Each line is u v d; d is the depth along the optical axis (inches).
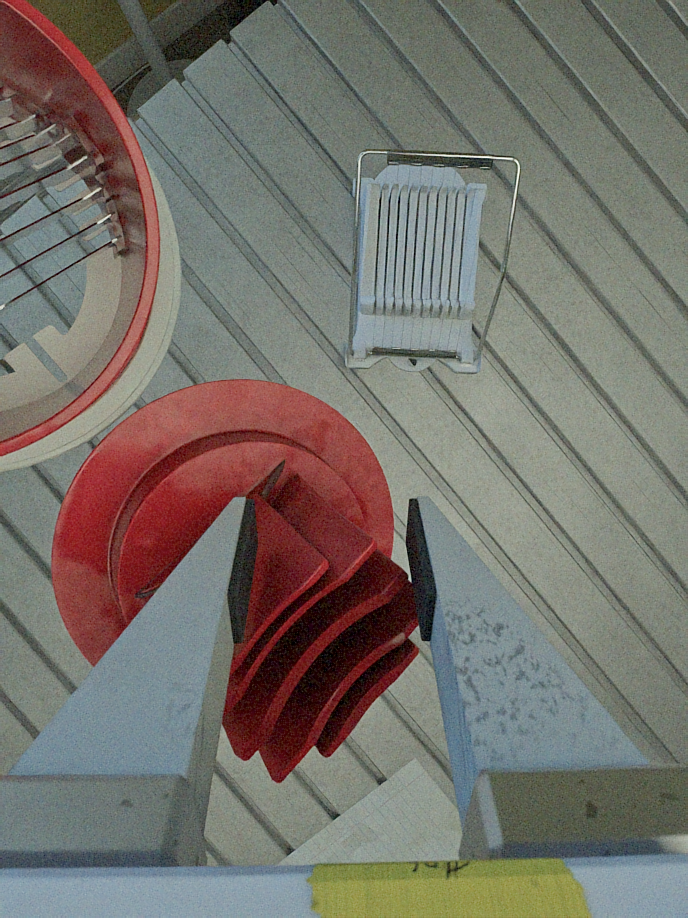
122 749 3.42
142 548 6.93
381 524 8.84
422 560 4.94
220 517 5.36
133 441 7.23
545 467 20.91
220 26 55.49
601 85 20.58
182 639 4.13
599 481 21.02
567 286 20.75
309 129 20.62
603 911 2.27
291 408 7.96
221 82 20.48
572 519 20.97
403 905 2.27
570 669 3.94
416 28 20.48
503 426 20.86
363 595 5.53
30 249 20.57
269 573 5.56
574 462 21.39
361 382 21.25
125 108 55.62
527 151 20.62
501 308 20.76
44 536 20.83
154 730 3.53
